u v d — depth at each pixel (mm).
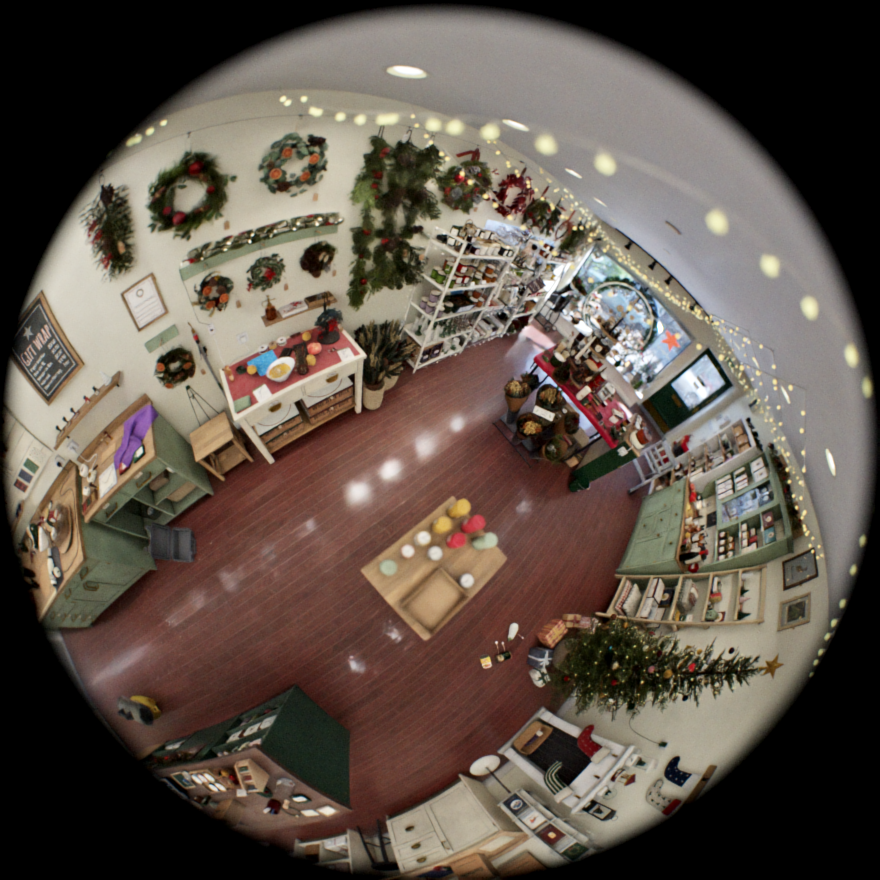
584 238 2892
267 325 1242
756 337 632
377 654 1373
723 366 2350
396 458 2166
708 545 1514
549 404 2002
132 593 714
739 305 606
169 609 881
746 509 1203
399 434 2283
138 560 793
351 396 2017
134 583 774
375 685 1234
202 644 890
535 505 2346
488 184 1221
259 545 1484
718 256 429
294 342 1533
